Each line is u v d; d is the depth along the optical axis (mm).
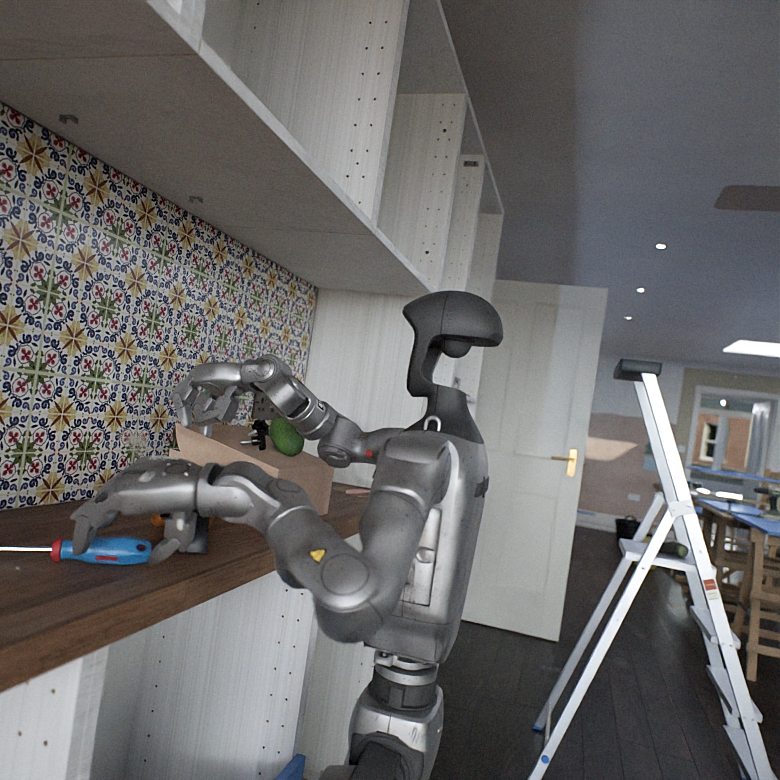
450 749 2193
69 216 969
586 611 4201
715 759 2399
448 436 776
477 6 1885
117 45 647
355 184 1193
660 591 5112
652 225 3519
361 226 1169
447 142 1770
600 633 3764
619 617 2003
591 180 3028
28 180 892
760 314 5242
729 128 2371
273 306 1630
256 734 1190
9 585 627
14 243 884
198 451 1127
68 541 726
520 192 3313
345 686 1768
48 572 683
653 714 2725
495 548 3597
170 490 644
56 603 598
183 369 1298
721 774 2292
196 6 628
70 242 977
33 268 919
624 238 3810
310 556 583
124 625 629
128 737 1259
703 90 2149
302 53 1241
